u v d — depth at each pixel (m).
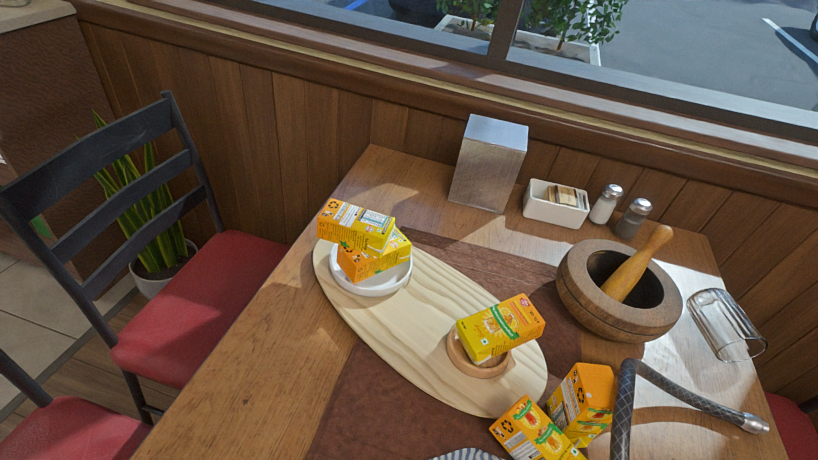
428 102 0.947
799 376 1.123
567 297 0.635
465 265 0.728
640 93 0.878
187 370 0.809
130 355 0.820
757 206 0.877
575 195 0.840
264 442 0.487
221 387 0.527
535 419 0.469
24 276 1.488
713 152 0.842
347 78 0.969
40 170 0.654
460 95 0.914
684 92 0.893
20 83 1.029
